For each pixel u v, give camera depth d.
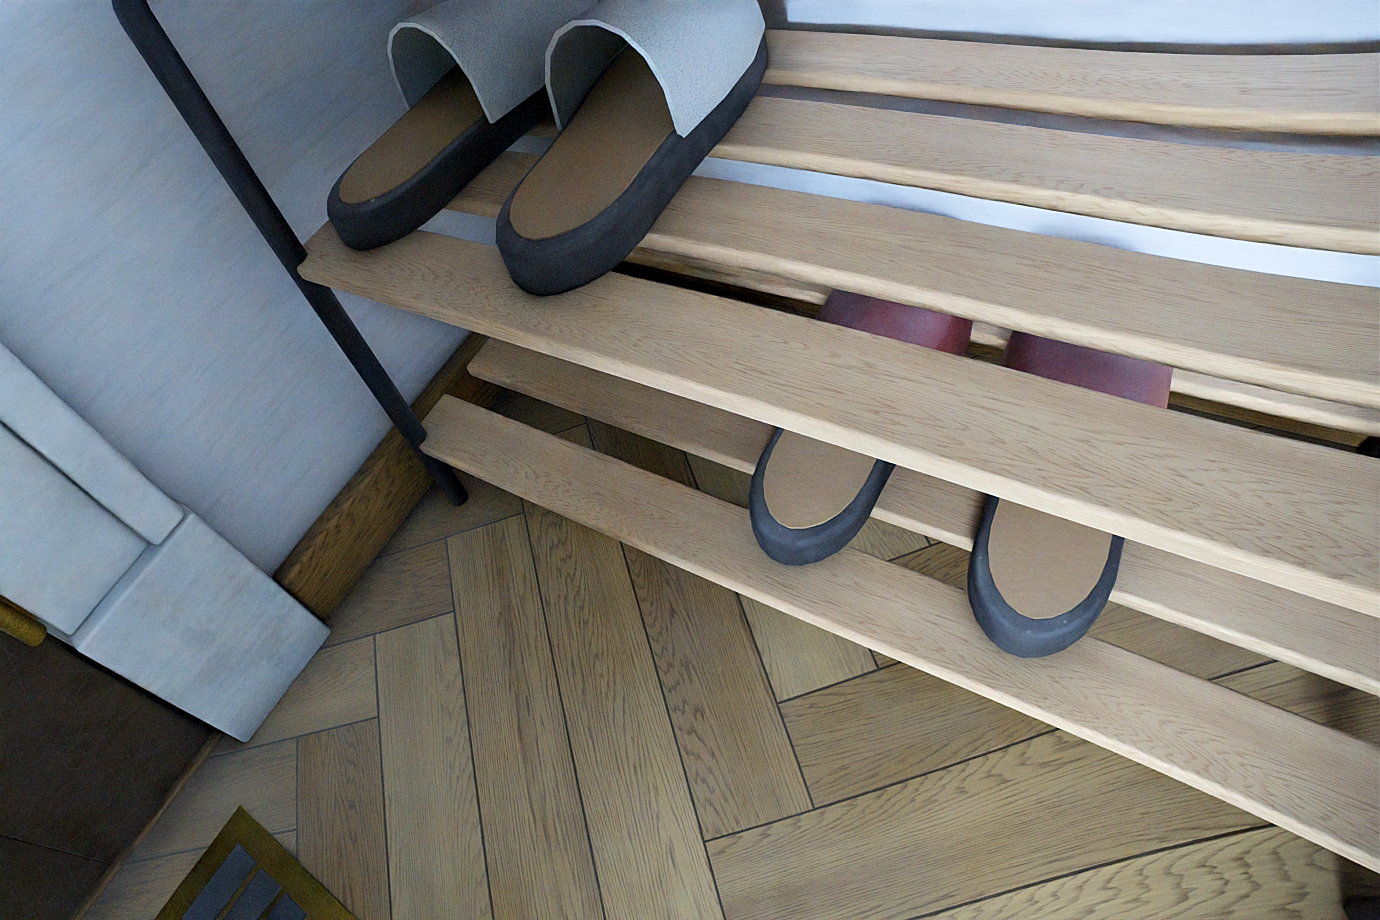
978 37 0.435
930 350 0.294
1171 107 0.336
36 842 0.487
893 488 0.462
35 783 0.477
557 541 0.622
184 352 0.493
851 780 0.442
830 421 0.289
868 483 0.440
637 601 0.567
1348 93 0.307
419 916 0.466
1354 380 0.231
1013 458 0.254
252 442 0.555
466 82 0.503
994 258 0.312
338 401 0.610
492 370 0.639
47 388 0.404
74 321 0.430
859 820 0.426
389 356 0.640
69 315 0.426
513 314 0.384
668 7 0.381
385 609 0.630
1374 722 0.376
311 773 0.554
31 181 0.390
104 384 0.454
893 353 0.299
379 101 0.560
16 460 0.406
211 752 0.589
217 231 0.488
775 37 0.480
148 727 0.540
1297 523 0.210
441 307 0.406
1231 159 0.304
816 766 0.454
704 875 0.434
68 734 0.489
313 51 0.505
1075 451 0.248
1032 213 0.499
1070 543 0.376
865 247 0.340
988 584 0.380
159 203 0.452
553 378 0.612
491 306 0.393
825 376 0.303
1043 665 0.369
